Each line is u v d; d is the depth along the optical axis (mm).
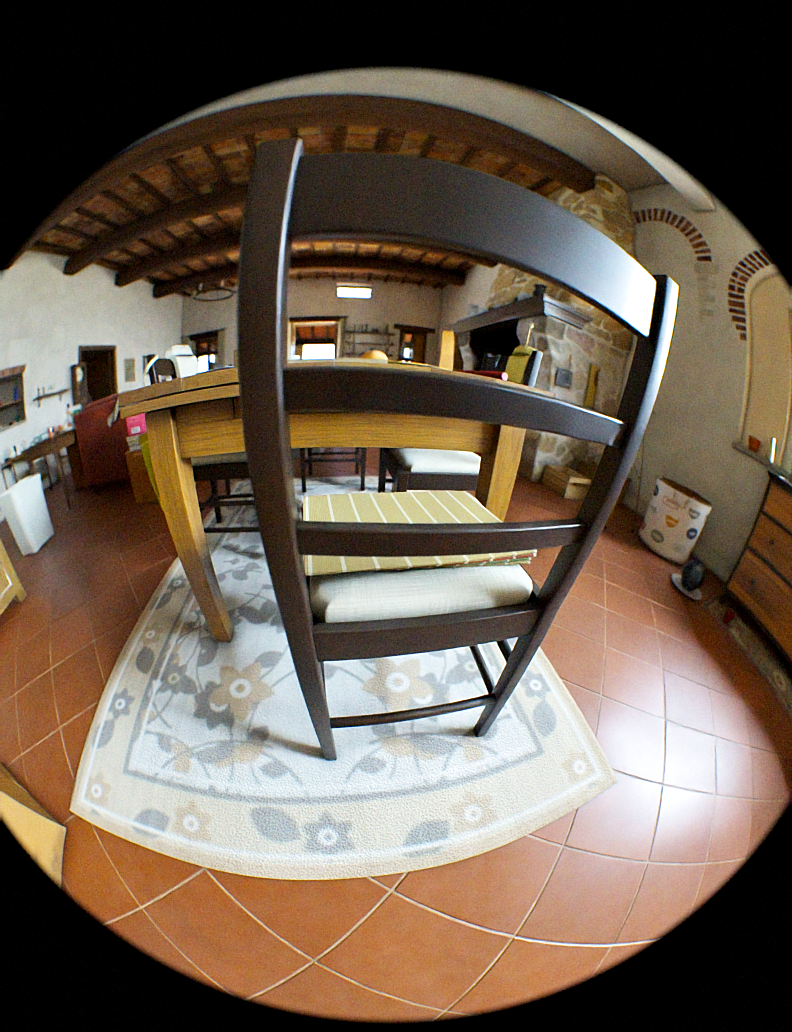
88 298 1728
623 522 1954
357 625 364
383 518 523
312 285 5651
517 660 466
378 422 568
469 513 566
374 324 6586
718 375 990
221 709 606
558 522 306
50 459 2171
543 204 85
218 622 751
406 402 191
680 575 1258
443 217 102
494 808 443
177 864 225
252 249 102
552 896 218
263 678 716
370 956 135
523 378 892
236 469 974
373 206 96
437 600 387
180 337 5441
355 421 559
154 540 1272
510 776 509
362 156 64
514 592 409
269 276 118
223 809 383
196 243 2395
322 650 363
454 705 518
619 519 2001
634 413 218
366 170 74
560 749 553
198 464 958
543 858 314
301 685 384
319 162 65
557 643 891
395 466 986
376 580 398
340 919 216
